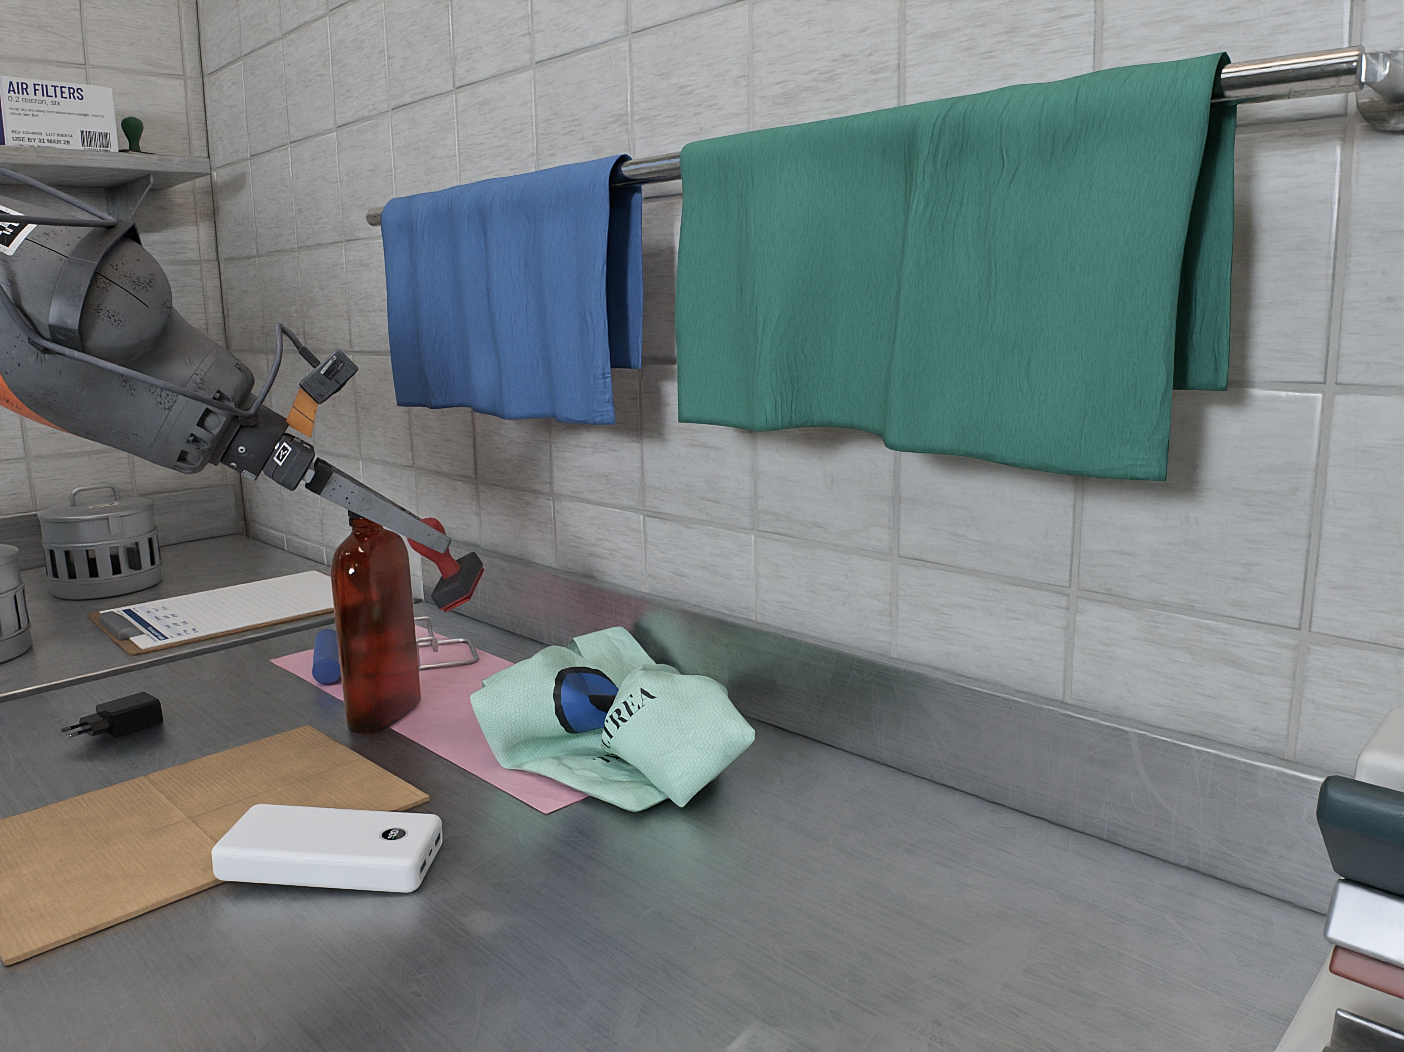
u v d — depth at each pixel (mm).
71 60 1515
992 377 628
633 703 791
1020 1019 528
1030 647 747
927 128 626
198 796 785
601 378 889
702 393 811
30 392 674
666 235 946
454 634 1200
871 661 828
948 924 615
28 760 860
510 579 1184
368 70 1275
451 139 1168
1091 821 709
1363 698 593
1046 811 734
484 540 1251
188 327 738
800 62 808
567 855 704
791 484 887
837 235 704
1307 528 601
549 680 836
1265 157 584
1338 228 565
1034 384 608
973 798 774
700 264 792
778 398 746
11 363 662
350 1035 524
